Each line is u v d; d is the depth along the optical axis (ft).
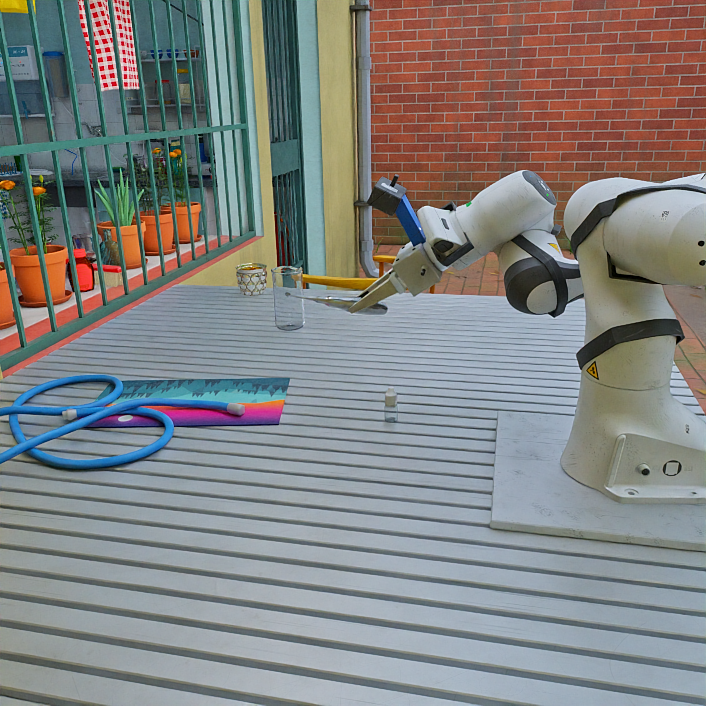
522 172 3.360
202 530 2.842
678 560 2.571
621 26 18.270
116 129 16.067
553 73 19.003
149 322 5.556
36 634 2.283
